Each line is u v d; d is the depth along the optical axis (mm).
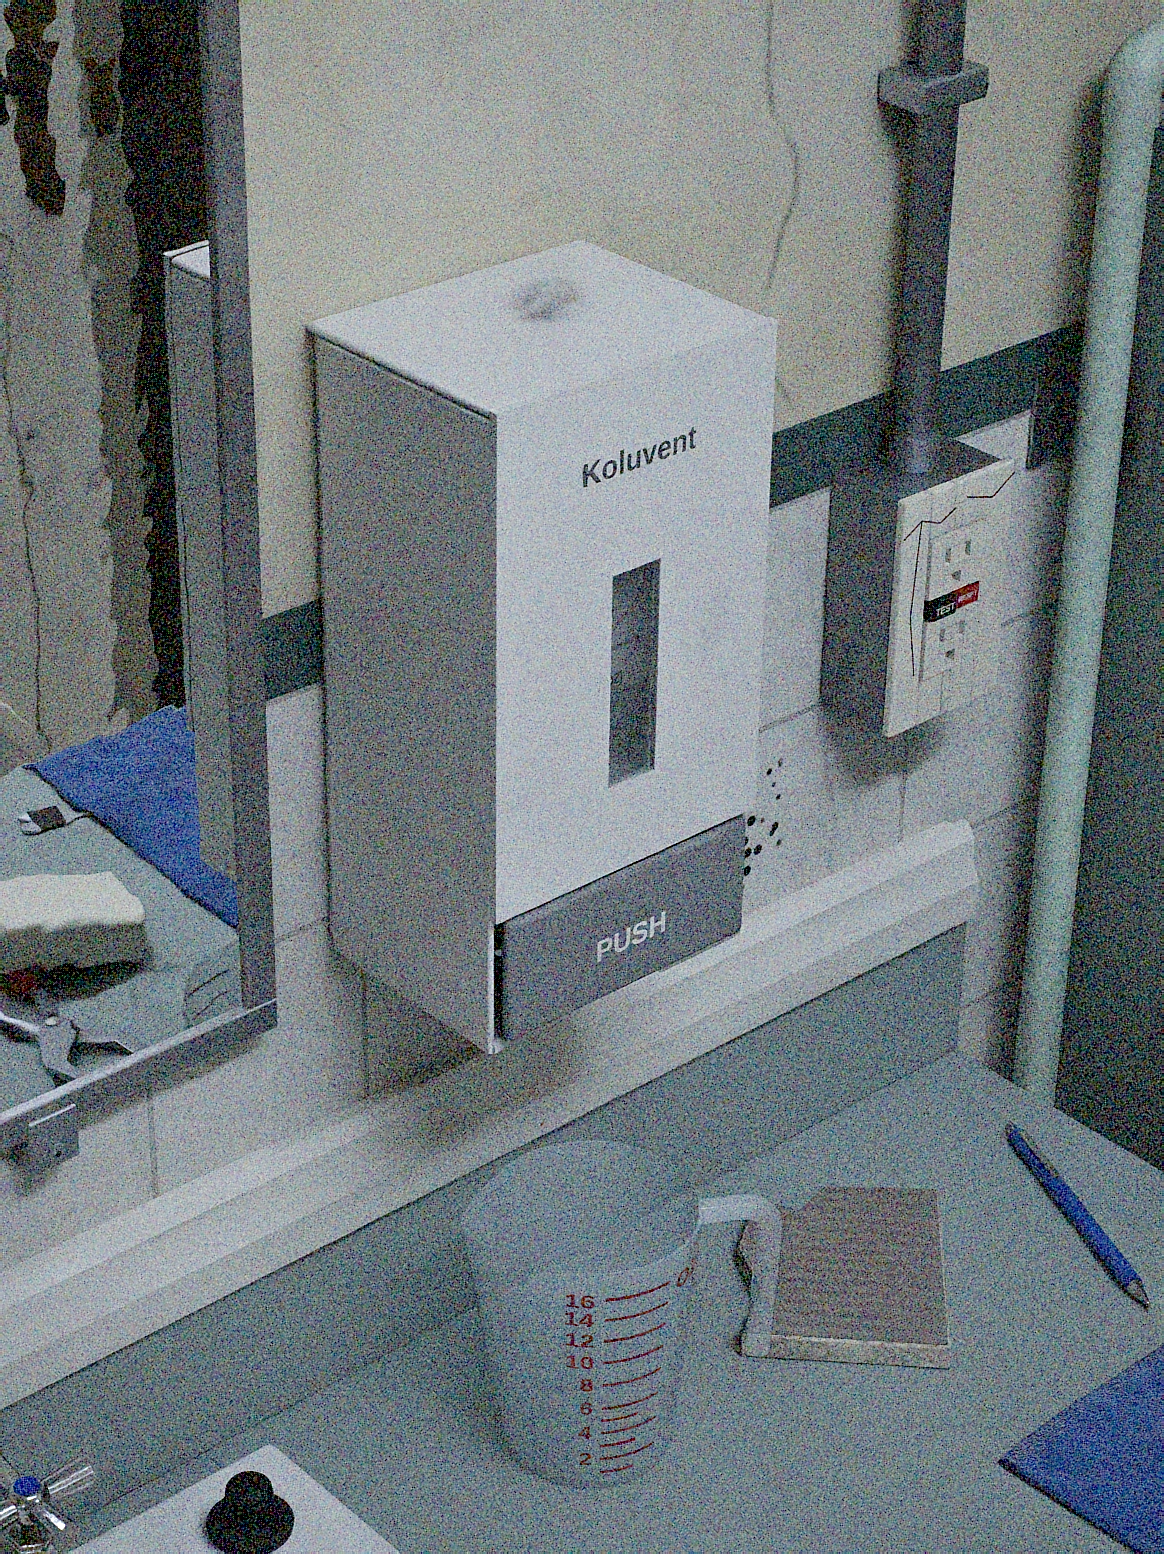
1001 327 1503
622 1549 1358
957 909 1615
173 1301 1348
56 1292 1308
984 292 1485
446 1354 1462
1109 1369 1459
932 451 1458
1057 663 1585
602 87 1281
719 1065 1541
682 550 1247
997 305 1495
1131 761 1607
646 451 1212
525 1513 1375
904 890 1587
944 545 1458
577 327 1223
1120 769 1614
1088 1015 1688
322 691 1306
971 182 1450
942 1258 1505
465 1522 1370
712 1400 1438
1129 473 1544
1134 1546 1360
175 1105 1340
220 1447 1407
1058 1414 1425
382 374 1198
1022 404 1534
